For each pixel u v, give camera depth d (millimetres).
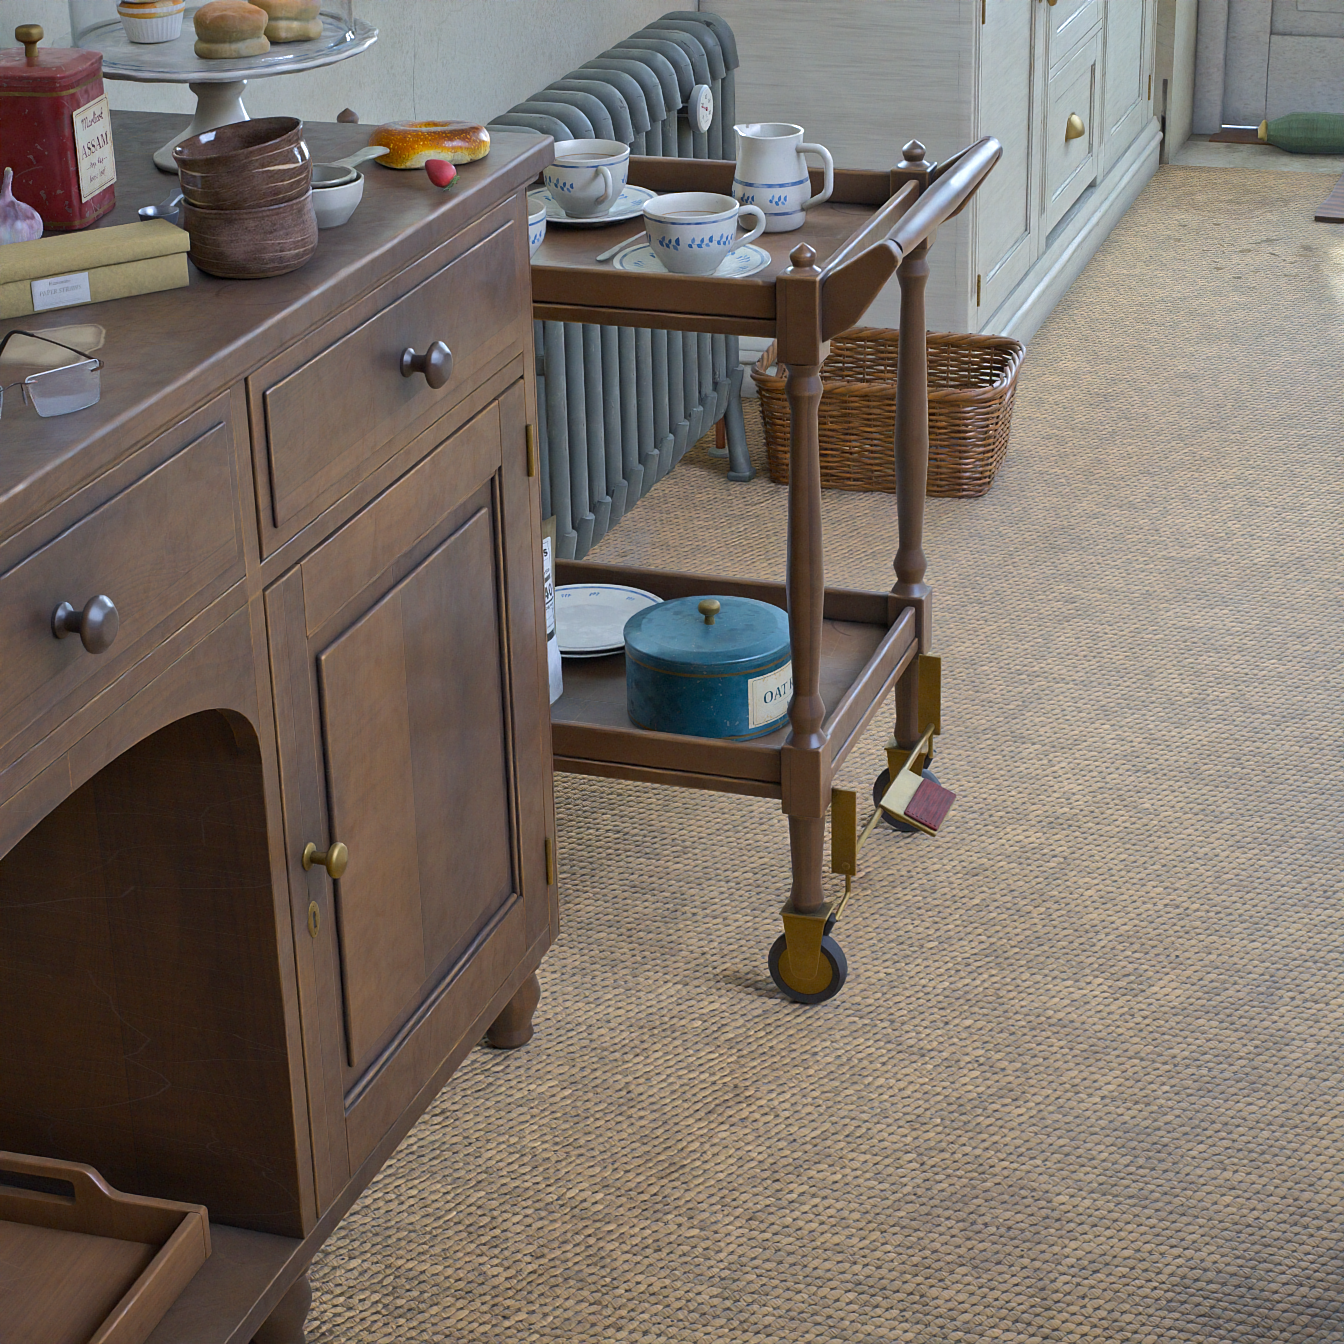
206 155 2204
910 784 3053
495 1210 2619
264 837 2223
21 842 2301
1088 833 3258
